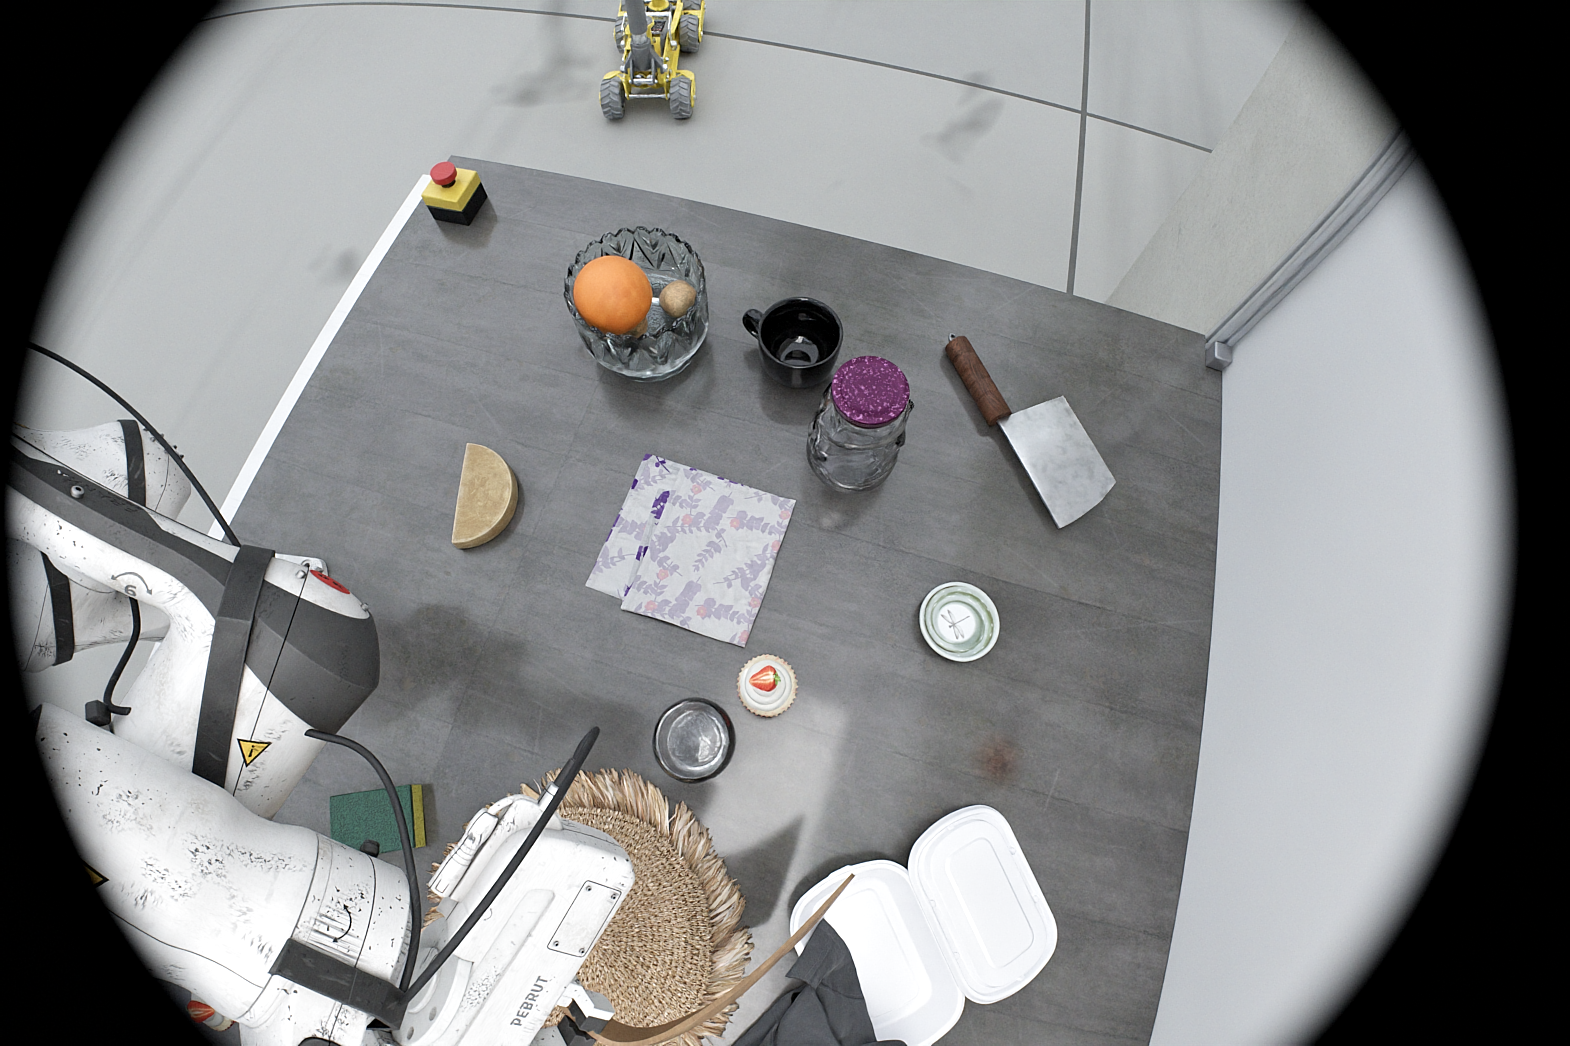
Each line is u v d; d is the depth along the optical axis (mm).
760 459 871
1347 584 583
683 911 690
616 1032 359
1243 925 577
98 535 246
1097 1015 653
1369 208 634
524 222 1006
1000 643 792
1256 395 823
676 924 684
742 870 707
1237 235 1122
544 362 919
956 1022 654
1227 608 776
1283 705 629
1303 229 914
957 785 737
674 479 858
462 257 983
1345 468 623
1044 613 805
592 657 783
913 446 879
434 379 910
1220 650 767
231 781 272
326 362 920
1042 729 758
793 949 680
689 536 830
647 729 756
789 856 712
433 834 713
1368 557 563
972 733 757
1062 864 708
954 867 671
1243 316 854
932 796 733
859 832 721
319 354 929
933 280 972
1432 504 494
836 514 846
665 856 710
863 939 680
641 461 869
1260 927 553
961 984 628
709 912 690
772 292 961
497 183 1035
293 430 883
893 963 672
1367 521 575
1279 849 568
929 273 976
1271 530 728
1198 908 654
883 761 746
